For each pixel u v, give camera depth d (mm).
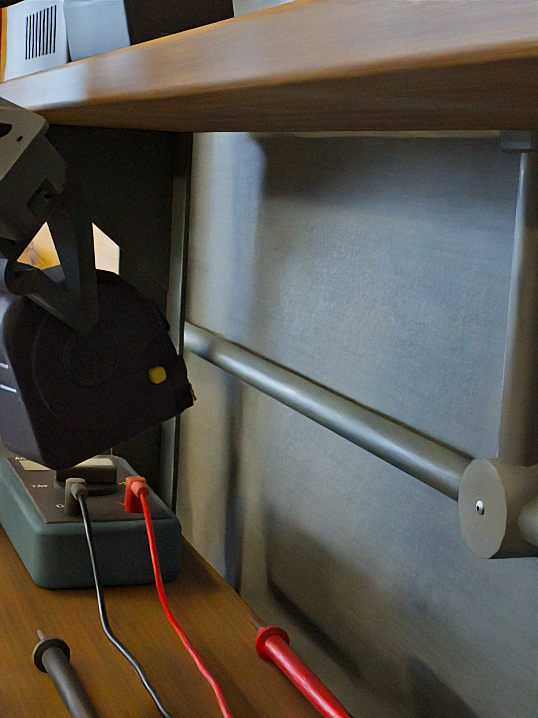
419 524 655
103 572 717
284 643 618
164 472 950
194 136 1037
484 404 592
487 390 590
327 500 771
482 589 594
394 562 683
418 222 657
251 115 499
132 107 484
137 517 728
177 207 918
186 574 753
